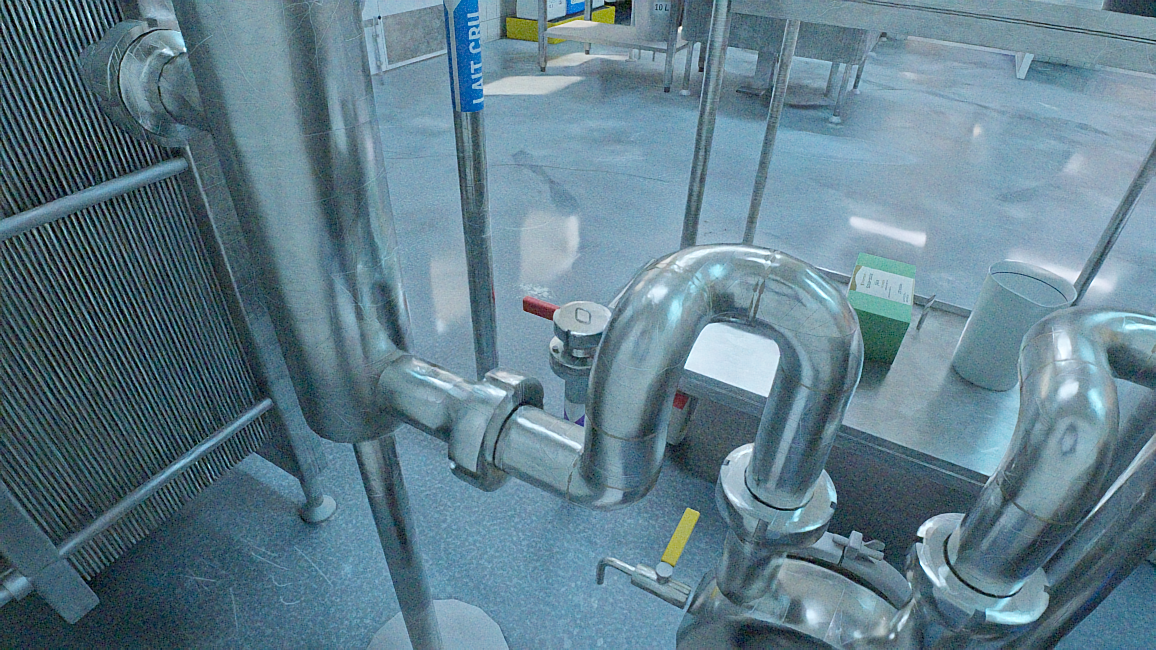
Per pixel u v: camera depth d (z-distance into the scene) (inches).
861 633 19.67
